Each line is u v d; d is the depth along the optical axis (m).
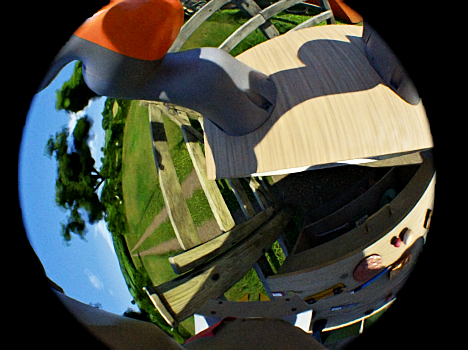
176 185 0.501
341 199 0.738
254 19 0.428
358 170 0.686
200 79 0.192
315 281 0.213
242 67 0.220
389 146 0.112
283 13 0.684
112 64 0.077
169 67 0.175
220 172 0.438
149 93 0.188
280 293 0.270
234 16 1.240
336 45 0.131
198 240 0.431
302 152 0.268
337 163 0.718
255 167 0.353
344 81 0.164
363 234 0.198
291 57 0.242
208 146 0.474
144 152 3.585
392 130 0.097
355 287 0.121
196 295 0.250
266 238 0.592
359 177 0.681
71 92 3.262
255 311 0.089
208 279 0.305
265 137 0.329
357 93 0.149
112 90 0.126
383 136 0.122
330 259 0.230
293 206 1.091
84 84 4.501
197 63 0.176
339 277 0.169
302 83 0.242
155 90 0.188
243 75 0.224
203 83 0.199
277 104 0.297
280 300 0.107
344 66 0.147
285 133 0.292
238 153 0.388
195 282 0.276
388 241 0.091
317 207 0.941
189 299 0.231
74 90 3.408
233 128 0.342
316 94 0.225
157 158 0.502
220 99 0.240
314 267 0.234
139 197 4.223
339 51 0.135
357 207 0.452
